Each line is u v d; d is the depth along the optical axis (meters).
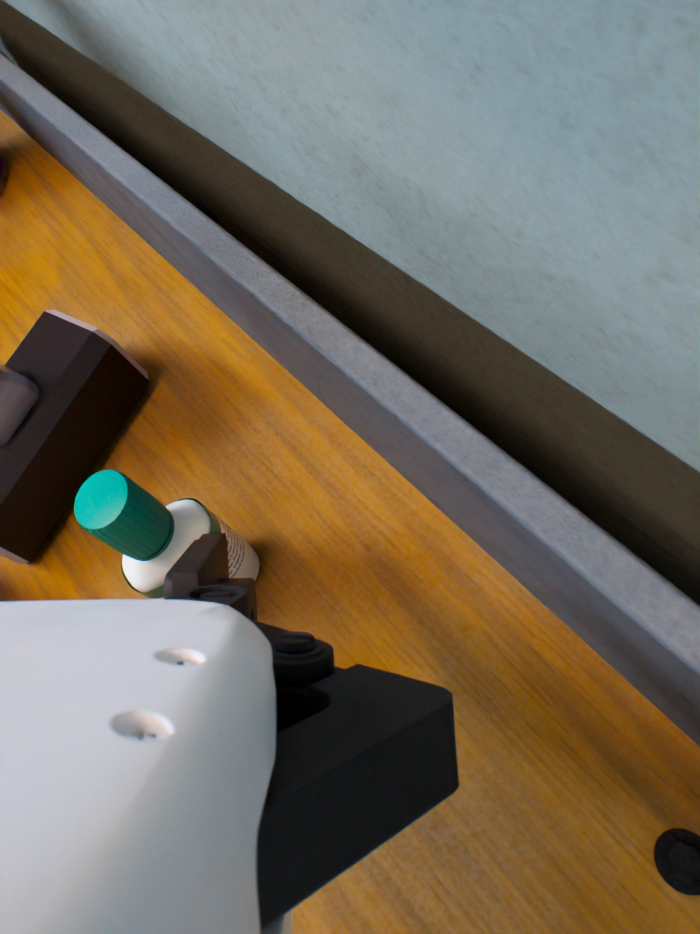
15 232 0.474
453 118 0.185
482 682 0.253
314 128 0.261
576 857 0.222
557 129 0.156
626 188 0.153
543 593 0.238
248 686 0.093
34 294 0.438
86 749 0.070
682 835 0.214
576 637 0.249
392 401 0.214
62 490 0.342
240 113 0.313
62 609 0.114
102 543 0.337
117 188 0.334
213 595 0.150
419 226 0.252
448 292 0.277
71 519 0.350
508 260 0.219
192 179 0.493
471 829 0.235
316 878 0.094
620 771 0.228
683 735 0.226
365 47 0.193
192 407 0.355
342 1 0.185
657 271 0.166
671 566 0.310
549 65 0.144
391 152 0.227
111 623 0.105
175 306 0.391
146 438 0.356
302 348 0.254
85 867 0.056
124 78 0.431
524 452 0.356
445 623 0.267
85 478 0.358
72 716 0.075
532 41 0.142
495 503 0.191
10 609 0.115
